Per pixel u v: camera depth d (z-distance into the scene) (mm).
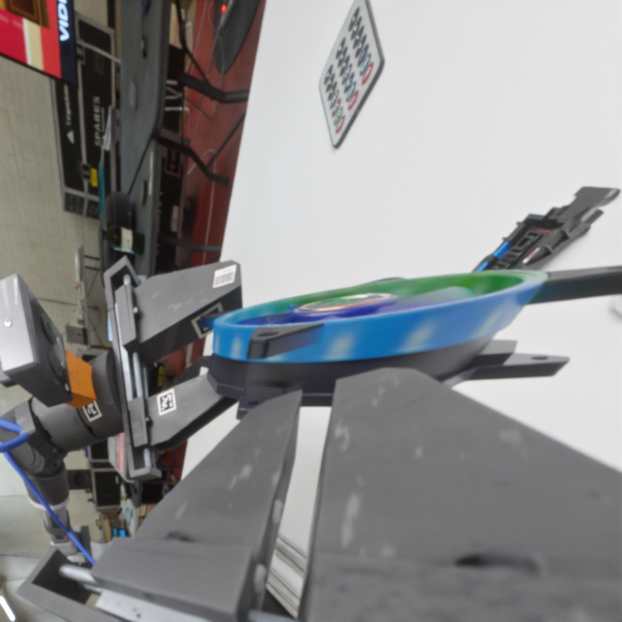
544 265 182
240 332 93
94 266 3936
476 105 201
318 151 316
